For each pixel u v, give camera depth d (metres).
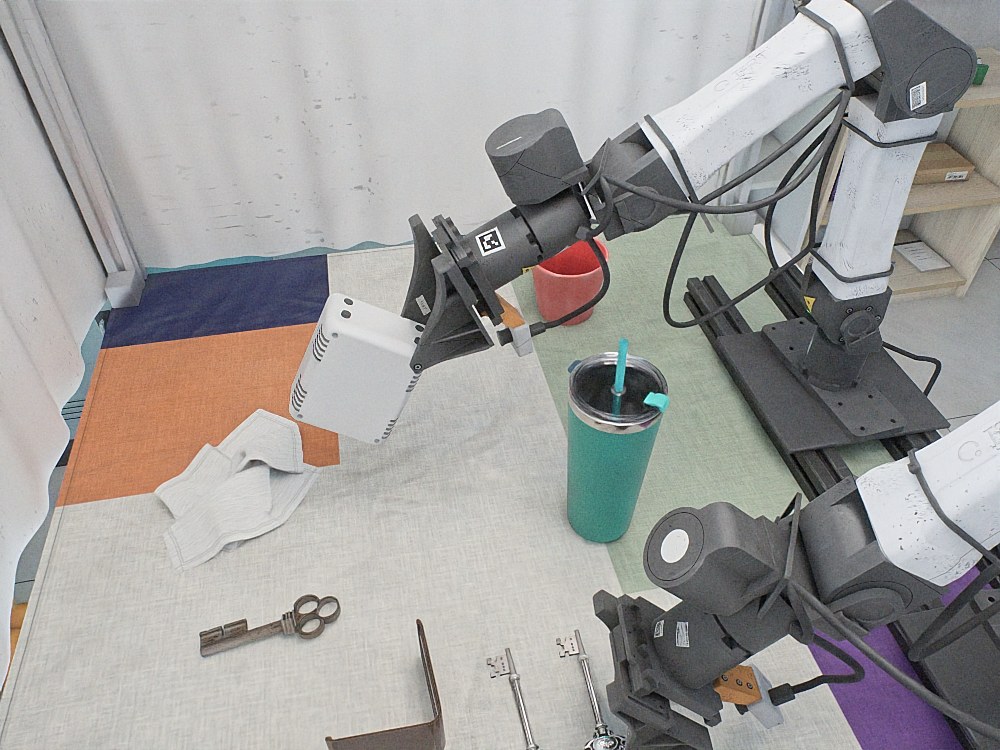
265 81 1.001
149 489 0.838
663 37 1.068
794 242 1.957
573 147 0.622
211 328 1.043
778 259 1.169
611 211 0.630
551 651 0.699
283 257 1.497
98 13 0.905
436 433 0.899
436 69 1.028
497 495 0.831
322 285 1.116
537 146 0.607
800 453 0.826
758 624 0.511
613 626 0.599
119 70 0.952
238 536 0.772
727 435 0.896
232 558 0.772
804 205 1.889
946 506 0.423
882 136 0.651
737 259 1.164
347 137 1.079
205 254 1.150
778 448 0.873
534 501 0.825
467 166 1.135
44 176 0.945
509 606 0.732
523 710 0.652
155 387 0.957
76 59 0.936
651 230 1.225
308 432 0.900
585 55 1.060
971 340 2.137
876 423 0.833
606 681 0.678
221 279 1.127
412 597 0.740
